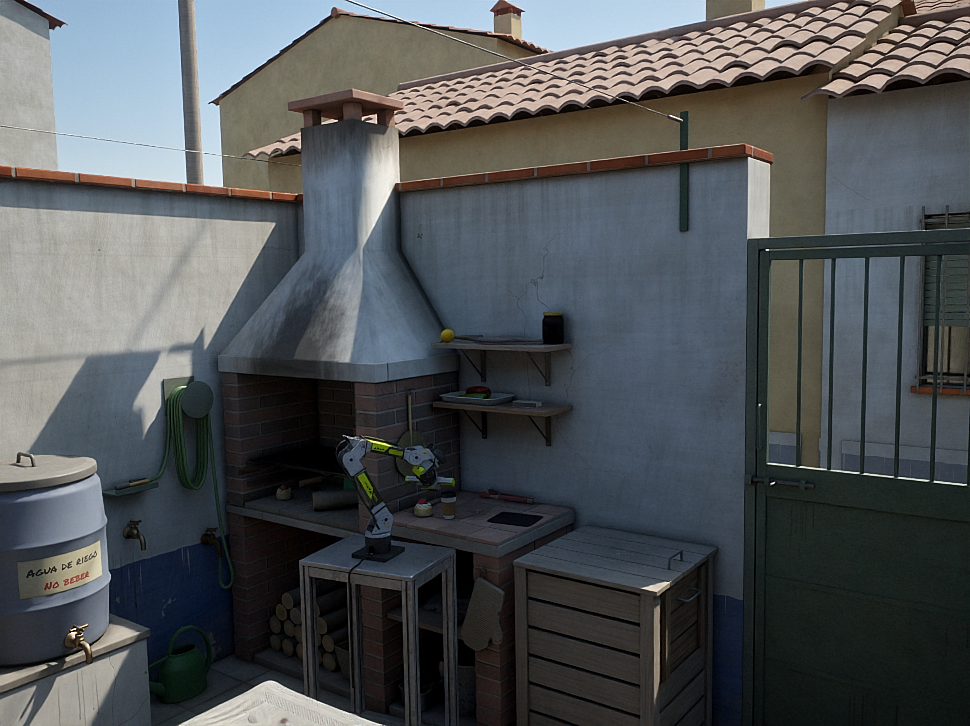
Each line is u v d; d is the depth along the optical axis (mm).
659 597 2816
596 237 3403
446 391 3810
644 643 2813
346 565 2937
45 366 3389
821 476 2967
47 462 3091
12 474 2909
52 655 2933
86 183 3460
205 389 3841
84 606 3007
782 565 3089
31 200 3318
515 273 3649
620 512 3449
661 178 3218
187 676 3730
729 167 3061
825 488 2963
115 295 3619
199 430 3922
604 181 3360
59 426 3446
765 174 3180
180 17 8064
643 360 3329
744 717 3213
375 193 3856
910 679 2865
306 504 3944
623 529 3448
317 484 4339
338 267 3793
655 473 3342
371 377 3421
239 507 4011
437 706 3558
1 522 2832
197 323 3955
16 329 3292
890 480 2836
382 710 3570
